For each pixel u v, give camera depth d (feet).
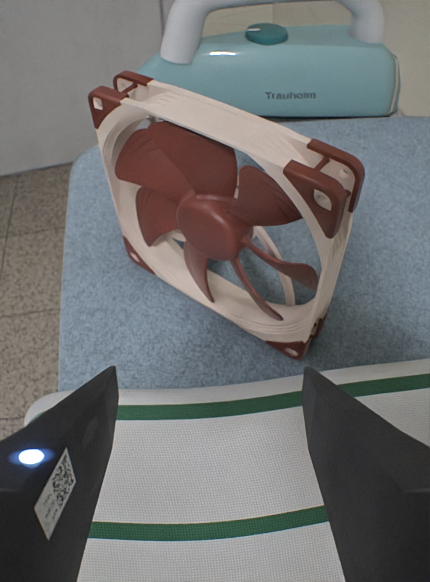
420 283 1.044
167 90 0.715
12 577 0.202
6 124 5.047
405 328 0.978
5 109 4.877
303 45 1.340
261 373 0.931
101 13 4.184
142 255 1.045
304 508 0.773
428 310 1.002
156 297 1.042
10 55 4.332
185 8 1.223
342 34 1.399
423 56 1.956
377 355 0.944
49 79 4.701
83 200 1.226
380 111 1.454
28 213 5.258
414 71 2.083
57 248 4.930
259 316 0.965
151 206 0.938
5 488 0.222
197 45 1.339
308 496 0.785
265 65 1.356
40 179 5.596
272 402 0.890
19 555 0.214
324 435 0.341
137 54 4.667
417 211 1.175
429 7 1.749
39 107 4.967
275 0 1.237
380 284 1.046
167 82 1.414
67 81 4.772
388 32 2.229
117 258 1.108
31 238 5.029
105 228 1.164
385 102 1.430
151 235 0.969
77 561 0.295
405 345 0.955
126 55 4.653
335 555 0.720
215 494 0.793
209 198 0.792
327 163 0.628
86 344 0.978
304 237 1.130
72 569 0.285
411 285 1.042
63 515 0.277
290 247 1.113
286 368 0.936
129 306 1.030
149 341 0.979
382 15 1.296
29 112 4.990
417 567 0.202
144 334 0.989
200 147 0.715
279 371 0.933
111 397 0.381
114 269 1.089
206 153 0.721
